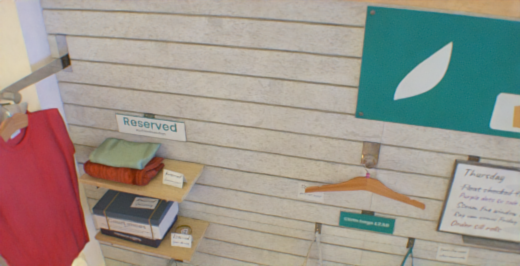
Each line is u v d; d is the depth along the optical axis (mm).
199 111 1595
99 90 1668
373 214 1620
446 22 1214
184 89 1565
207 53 1470
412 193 1534
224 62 1470
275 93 1479
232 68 1474
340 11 1286
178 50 1492
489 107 1301
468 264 1626
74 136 1827
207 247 1950
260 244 1853
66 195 1638
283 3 1318
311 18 1319
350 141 1496
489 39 1203
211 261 1991
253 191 1717
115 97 1665
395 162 1490
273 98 1490
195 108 1593
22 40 1495
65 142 1590
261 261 1905
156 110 1644
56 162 1558
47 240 1539
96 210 1693
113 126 1740
